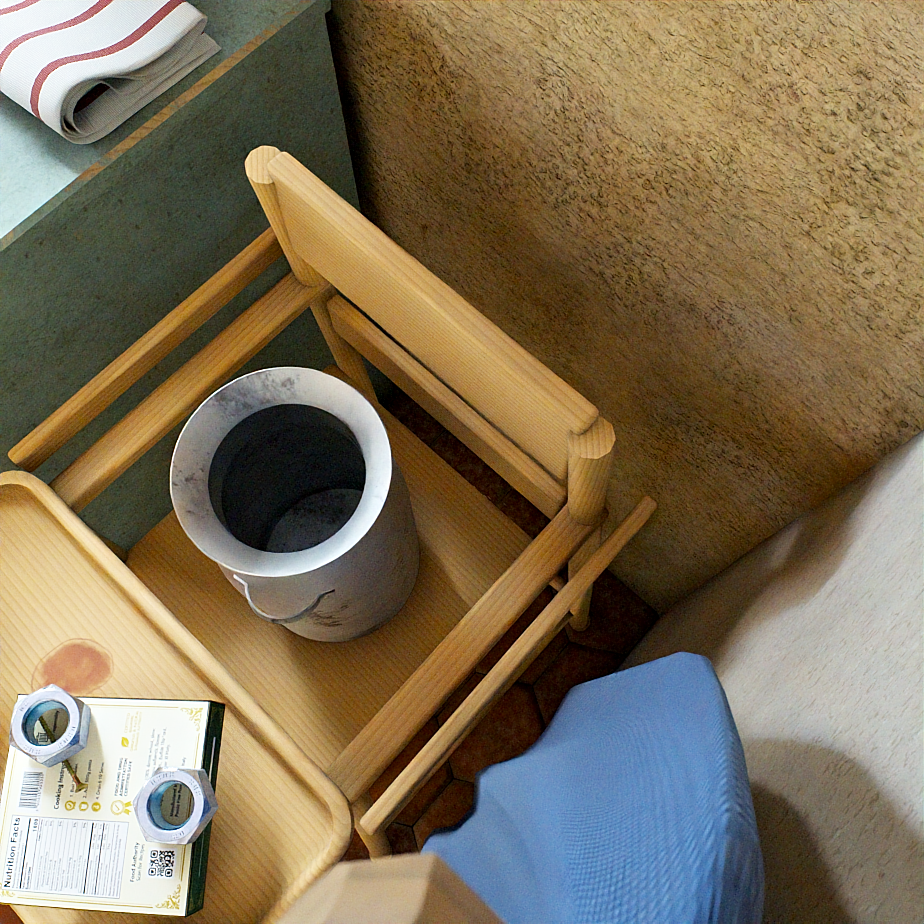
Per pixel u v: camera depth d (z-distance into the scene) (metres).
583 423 0.539
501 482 1.498
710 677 0.246
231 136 0.779
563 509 0.718
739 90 0.543
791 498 0.872
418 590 0.869
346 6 0.790
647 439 1.012
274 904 0.600
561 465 0.611
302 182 0.599
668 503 1.098
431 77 0.791
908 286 0.561
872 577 0.443
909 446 0.637
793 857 0.268
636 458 1.074
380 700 0.834
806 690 0.394
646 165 0.663
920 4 0.407
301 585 0.643
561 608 0.656
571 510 0.692
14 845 0.545
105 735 0.568
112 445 0.737
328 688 0.838
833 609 0.464
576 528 0.710
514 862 0.267
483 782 0.548
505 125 0.757
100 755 0.564
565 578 1.441
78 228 0.711
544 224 0.819
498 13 0.656
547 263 0.876
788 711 0.393
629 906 0.123
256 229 0.901
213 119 0.747
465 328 0.561
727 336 0.748
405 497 0.696
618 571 1.427
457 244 0.982
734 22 0.513
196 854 0.550
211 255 0.872
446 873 0.063
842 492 0.756
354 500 0.899
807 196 0.573
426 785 1.335
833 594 0.491
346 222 0.588
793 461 0.807
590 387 1.025
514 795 0.324
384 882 0.060
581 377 1.021
